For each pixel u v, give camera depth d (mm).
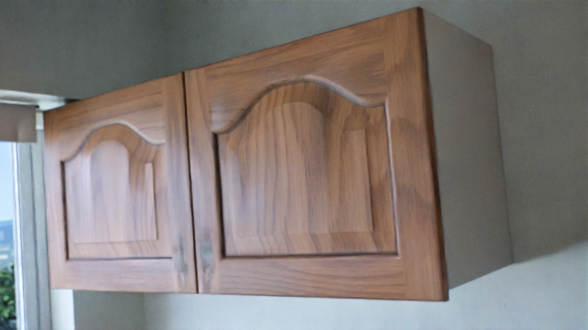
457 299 1110
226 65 1025
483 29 1085
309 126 924
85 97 1362
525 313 1038
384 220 852
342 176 888
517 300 1046
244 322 1415
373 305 1213
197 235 1063
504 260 1012
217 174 1042
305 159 928
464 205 886
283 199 952
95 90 1386
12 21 1237
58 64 1314
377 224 856
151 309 1608
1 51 1212
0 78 1204
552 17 1016
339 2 1266
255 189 987
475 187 932
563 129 1004
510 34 1057
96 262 1235
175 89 1099
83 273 1260
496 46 1071
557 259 1008
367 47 864
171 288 1102
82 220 1265
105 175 1220
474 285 1091
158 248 1132
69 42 1342
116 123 1211
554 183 1012
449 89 883
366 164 864
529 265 1035
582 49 988
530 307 1034
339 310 1261
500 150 1055
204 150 1055
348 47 883
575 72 994
